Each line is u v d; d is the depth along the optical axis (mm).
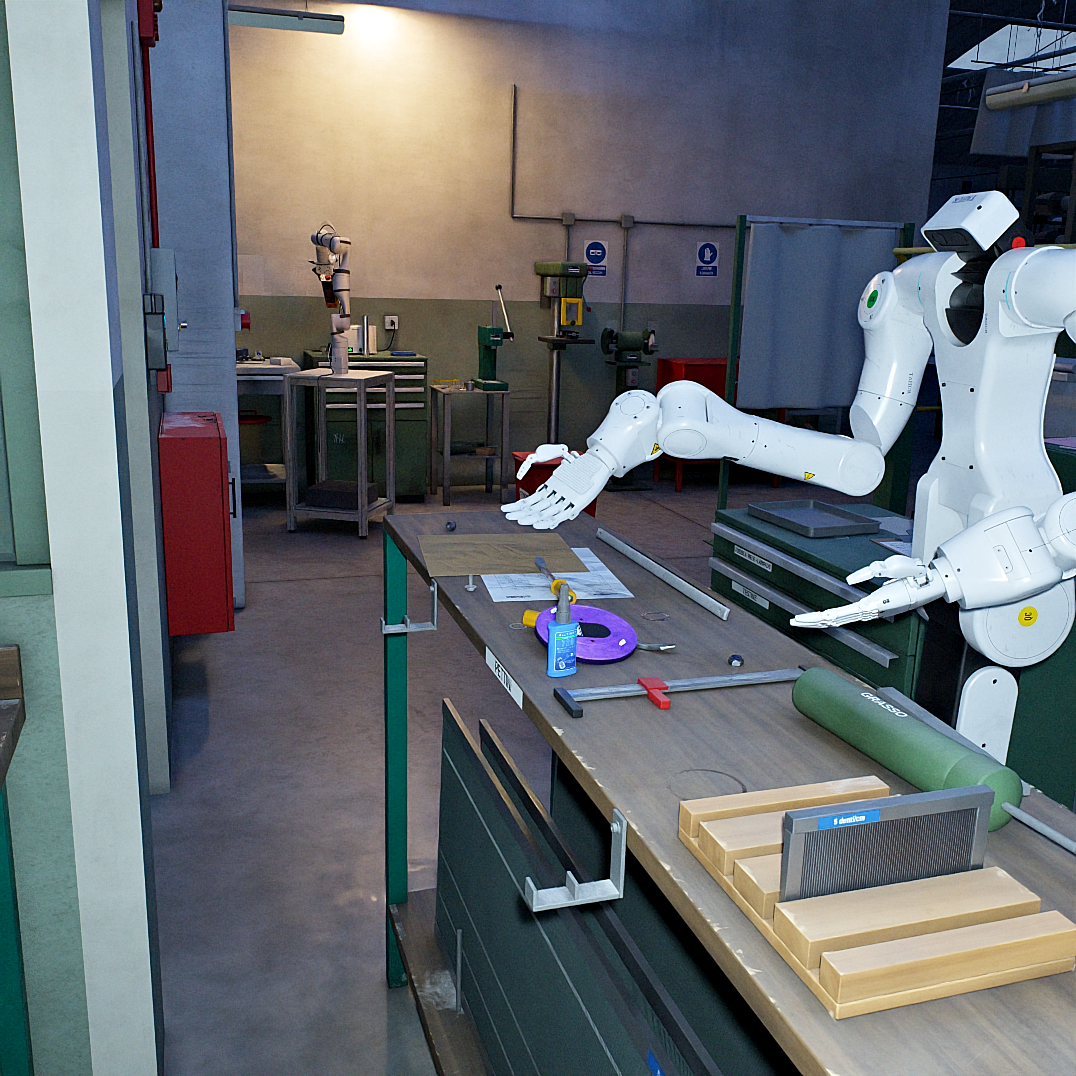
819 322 6050
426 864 2775
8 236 1493
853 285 6152
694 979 1513
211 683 3937
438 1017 1908
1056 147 7371
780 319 6064
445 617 4764
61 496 1573
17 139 1452
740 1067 1389
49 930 1718
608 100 7394
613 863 965
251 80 6690
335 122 6895
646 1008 1261
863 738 1055
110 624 1637
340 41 6793
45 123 1457
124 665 1657
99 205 1500
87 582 1612
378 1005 2238
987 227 1404
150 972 1787
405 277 7254
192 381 4511
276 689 3898
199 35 4221
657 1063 1114
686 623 1482
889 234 6068
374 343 6922
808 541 2701
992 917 764
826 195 8055
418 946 2108
